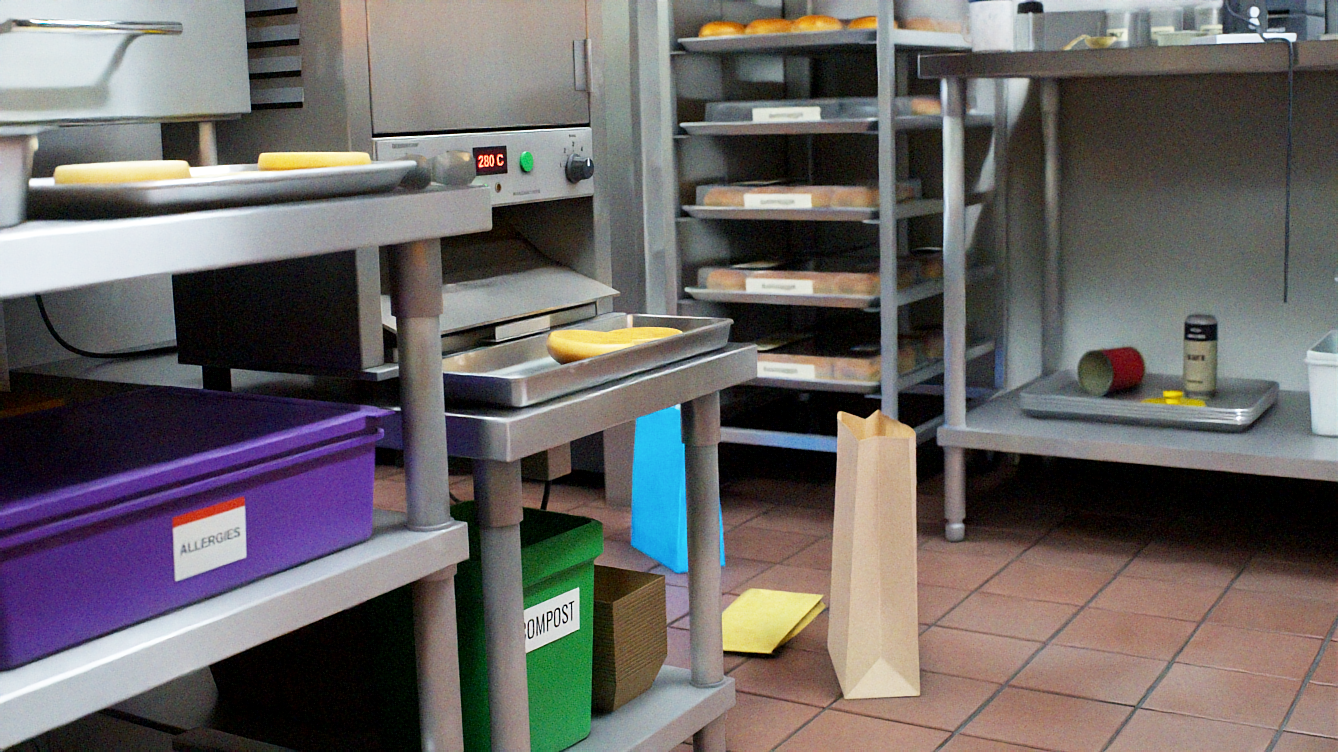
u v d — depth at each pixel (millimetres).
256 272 1627
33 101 1284
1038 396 3036
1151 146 3366
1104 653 2398
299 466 1307
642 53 3261
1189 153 3325
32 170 1923
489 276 1819
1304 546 2915
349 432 1350
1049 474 3527
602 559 3000
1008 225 3566
